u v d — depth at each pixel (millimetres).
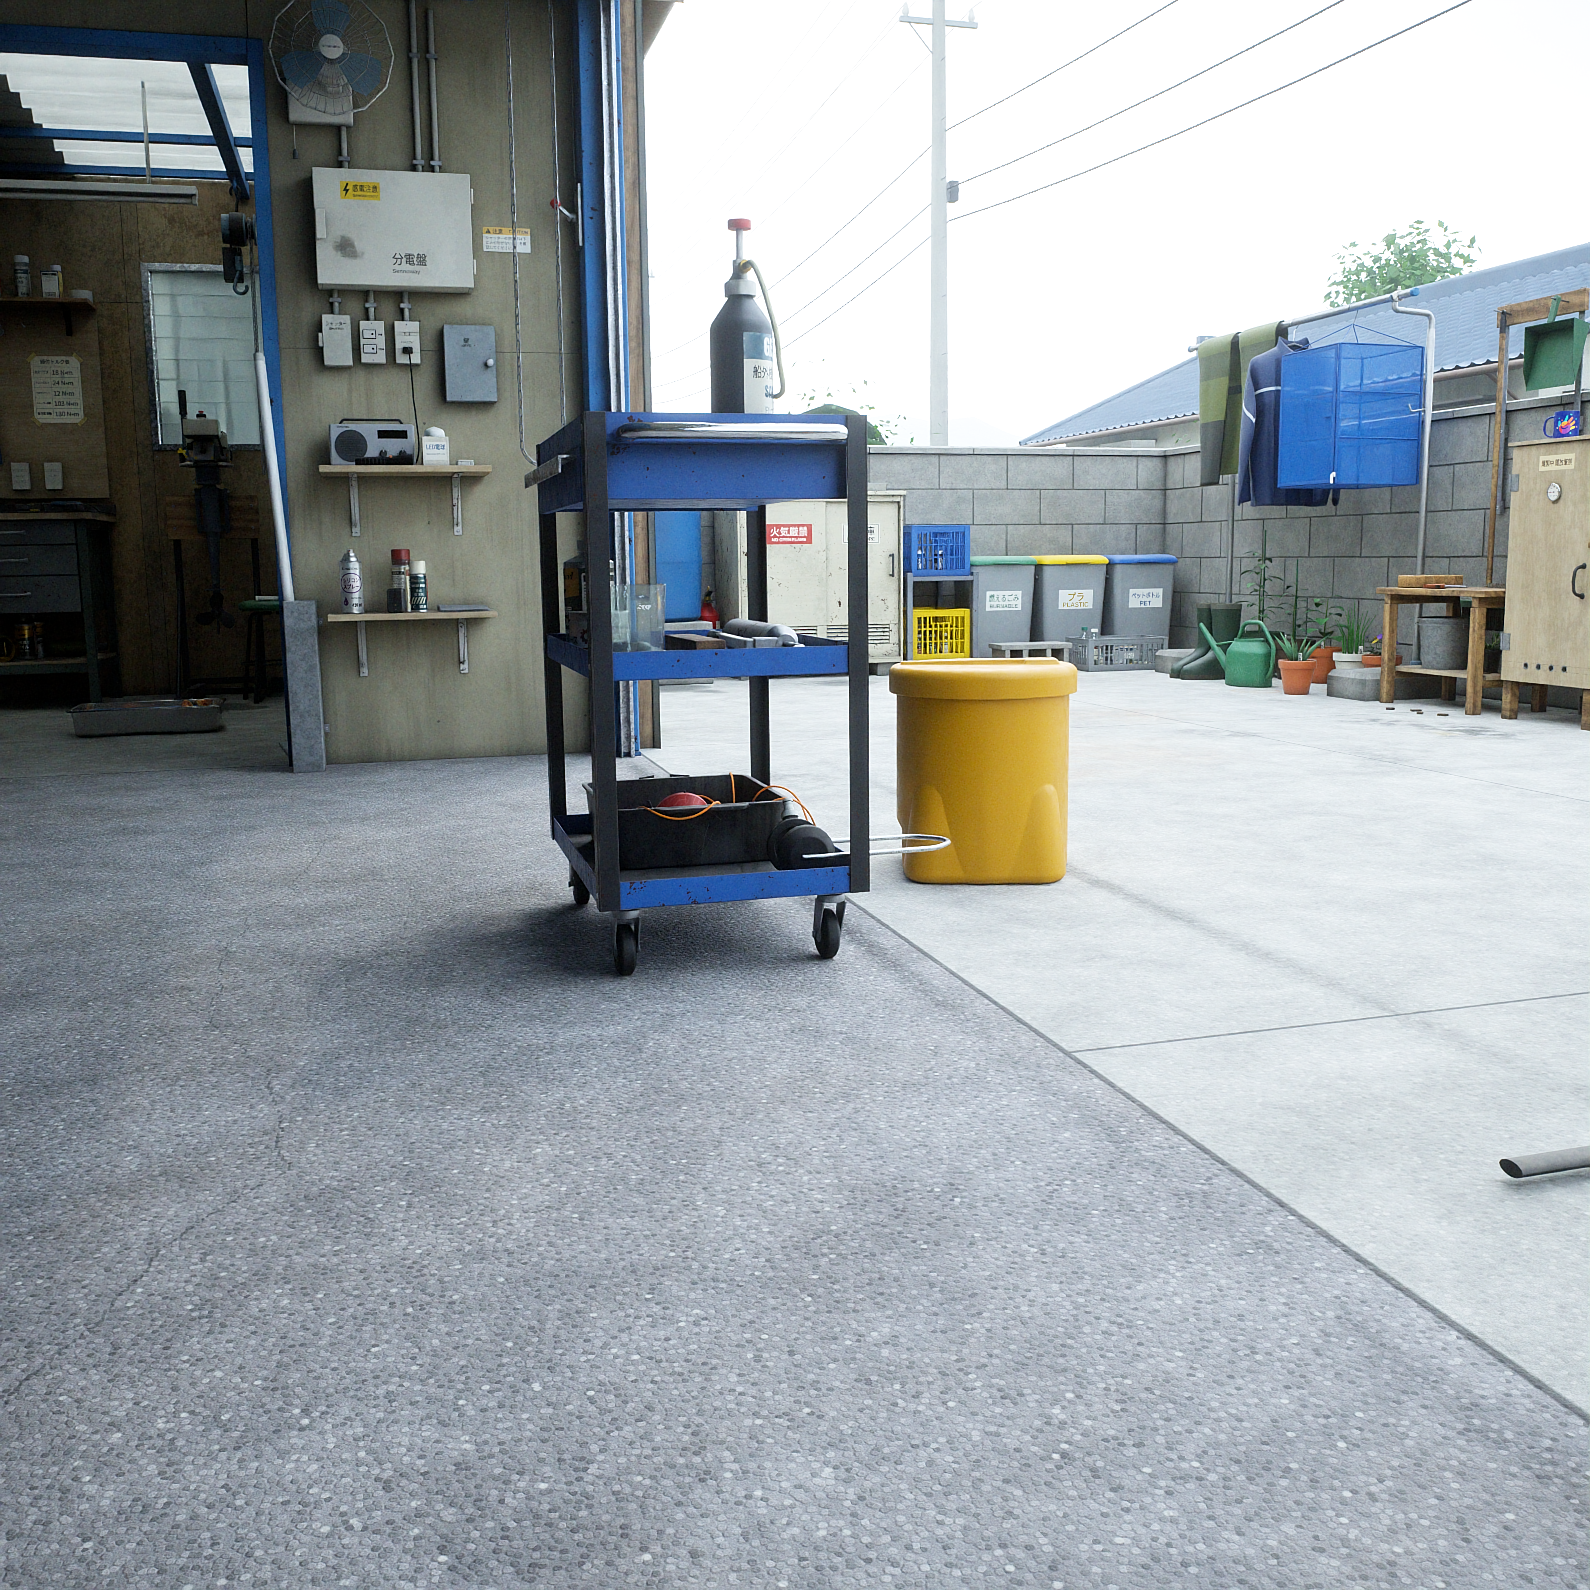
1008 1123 1595
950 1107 1644
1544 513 5092
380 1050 1860
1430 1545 900
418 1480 981
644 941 2379
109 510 6904
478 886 2798
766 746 2730
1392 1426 1026
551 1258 1298
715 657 2087
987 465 8164
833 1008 2012
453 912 2592
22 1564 896
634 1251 1309
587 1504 955
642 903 2111
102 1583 880
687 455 2065
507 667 4631
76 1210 1401
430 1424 1046
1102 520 8394
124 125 5916
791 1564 895
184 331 6930
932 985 2114
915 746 2775
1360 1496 949
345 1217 1383
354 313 4360
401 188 4247
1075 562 7951
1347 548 6909
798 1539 918
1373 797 3675
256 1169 1495
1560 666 5063
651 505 2437
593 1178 1466
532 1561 900
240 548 7101
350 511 4438
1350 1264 1264
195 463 6551
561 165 4455
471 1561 900
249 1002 2070
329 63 4065
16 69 5229
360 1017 1996
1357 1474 973
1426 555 6386
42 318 6686
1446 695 6035
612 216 4392
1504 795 3678
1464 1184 1420
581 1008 2026
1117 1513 938
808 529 7404
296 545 4411
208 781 4209
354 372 4384
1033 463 8233
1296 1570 880
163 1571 891
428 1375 1110
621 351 4405
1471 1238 1307
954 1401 1068
